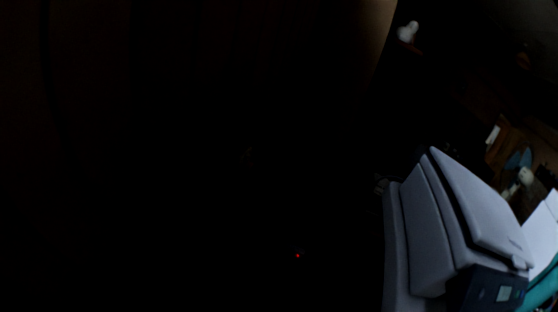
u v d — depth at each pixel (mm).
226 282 559
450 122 3029
